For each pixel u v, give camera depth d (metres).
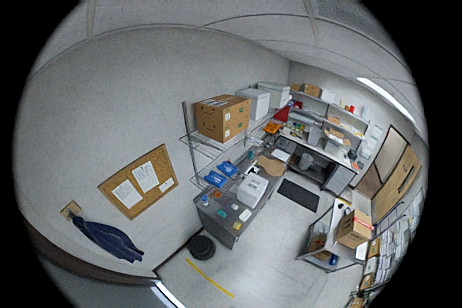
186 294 1.068
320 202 2.133
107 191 0.558
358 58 0.290
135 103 0.541
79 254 0.303
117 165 0.584
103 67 0.314
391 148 1.607
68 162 0.321
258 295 1.036
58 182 0.271
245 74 1.139
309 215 1.961
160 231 1.109
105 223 0.582
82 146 0.378
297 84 2.108
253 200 1.205
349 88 1.426
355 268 0.746
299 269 1.235
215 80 0.896
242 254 1.592
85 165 0.415
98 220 0.531
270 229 1.878
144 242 0.965
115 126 0.502
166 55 0.529
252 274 1.323
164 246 1.269
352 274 0.686
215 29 0.582
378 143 1.300
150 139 0.707
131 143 0.615
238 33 0.655
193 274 1.341
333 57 0.588
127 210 0.716
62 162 0.288
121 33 0.275
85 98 0.312
